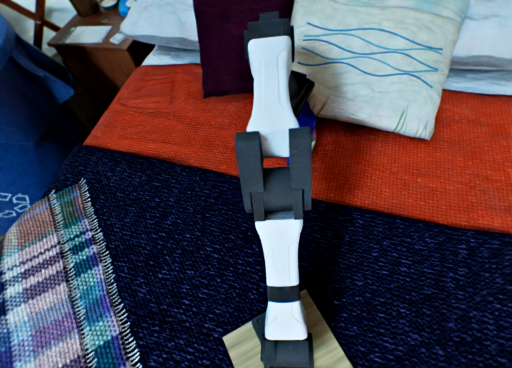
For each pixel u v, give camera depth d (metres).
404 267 0.646
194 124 0.958
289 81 0.568
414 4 0.728
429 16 0.730
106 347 0.623
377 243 0.678
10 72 0.933
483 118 0.842
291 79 0.573
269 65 0.410
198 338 0.619
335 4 0.748
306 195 0.381
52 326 0.655
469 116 0.853
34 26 1.594
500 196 0.714
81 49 1.295
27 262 0.746
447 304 0.599
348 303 0.621
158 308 0.660
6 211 1.117
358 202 0.752
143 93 1.064
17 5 1.512
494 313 0.582
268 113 0.367
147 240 0.750
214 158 0.875
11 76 0.936
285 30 0.443
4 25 0.952
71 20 1.387
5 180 1.028
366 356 0.569
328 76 0.776
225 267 0.691
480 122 0.837
